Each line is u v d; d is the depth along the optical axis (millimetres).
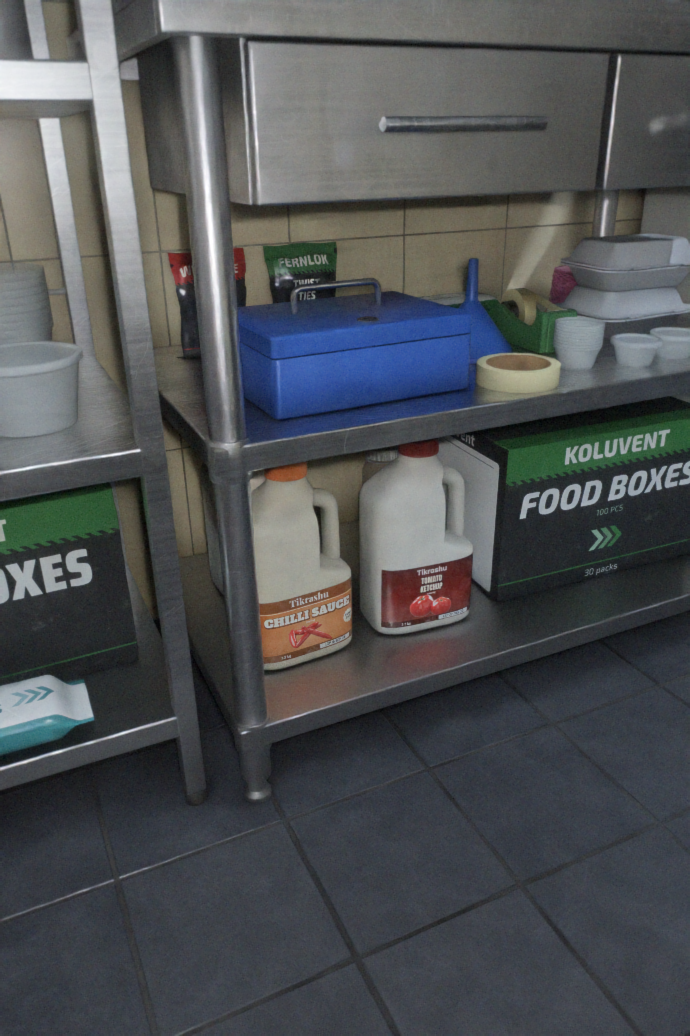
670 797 984
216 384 753
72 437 811
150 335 739
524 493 1113
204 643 1092
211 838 937
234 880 883
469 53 720
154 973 785
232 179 736
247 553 837
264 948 808
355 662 1046
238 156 709
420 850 916
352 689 995
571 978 774
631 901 851
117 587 970
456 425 884
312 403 857
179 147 875
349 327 846
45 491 755
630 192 1449
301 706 966
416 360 897
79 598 952
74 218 1049
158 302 1169
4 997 765
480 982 771
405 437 861
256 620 878
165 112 898
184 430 875
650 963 787
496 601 1179
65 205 1037
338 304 966
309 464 1383
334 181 712
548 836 932
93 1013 750
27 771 864
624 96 804
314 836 937
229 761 1054
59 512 902
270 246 1119
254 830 949
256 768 958
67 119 1031
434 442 1024
